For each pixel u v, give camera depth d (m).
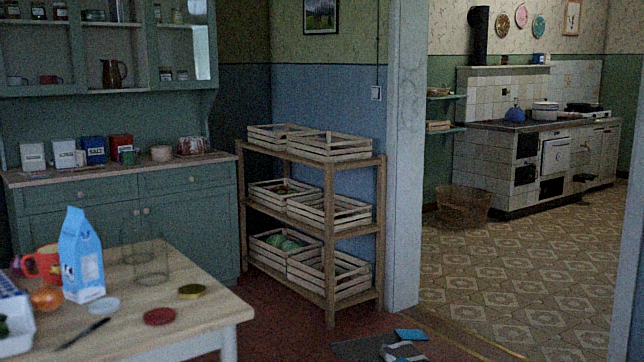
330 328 2.932
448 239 4.363
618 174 6.502
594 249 4.118
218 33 3.593
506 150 4.690
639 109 1.868
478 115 5.100
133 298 1.537
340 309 2.961
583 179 5.211
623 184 6.173
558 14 5.788
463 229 4.611
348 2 3.070
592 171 5.715
